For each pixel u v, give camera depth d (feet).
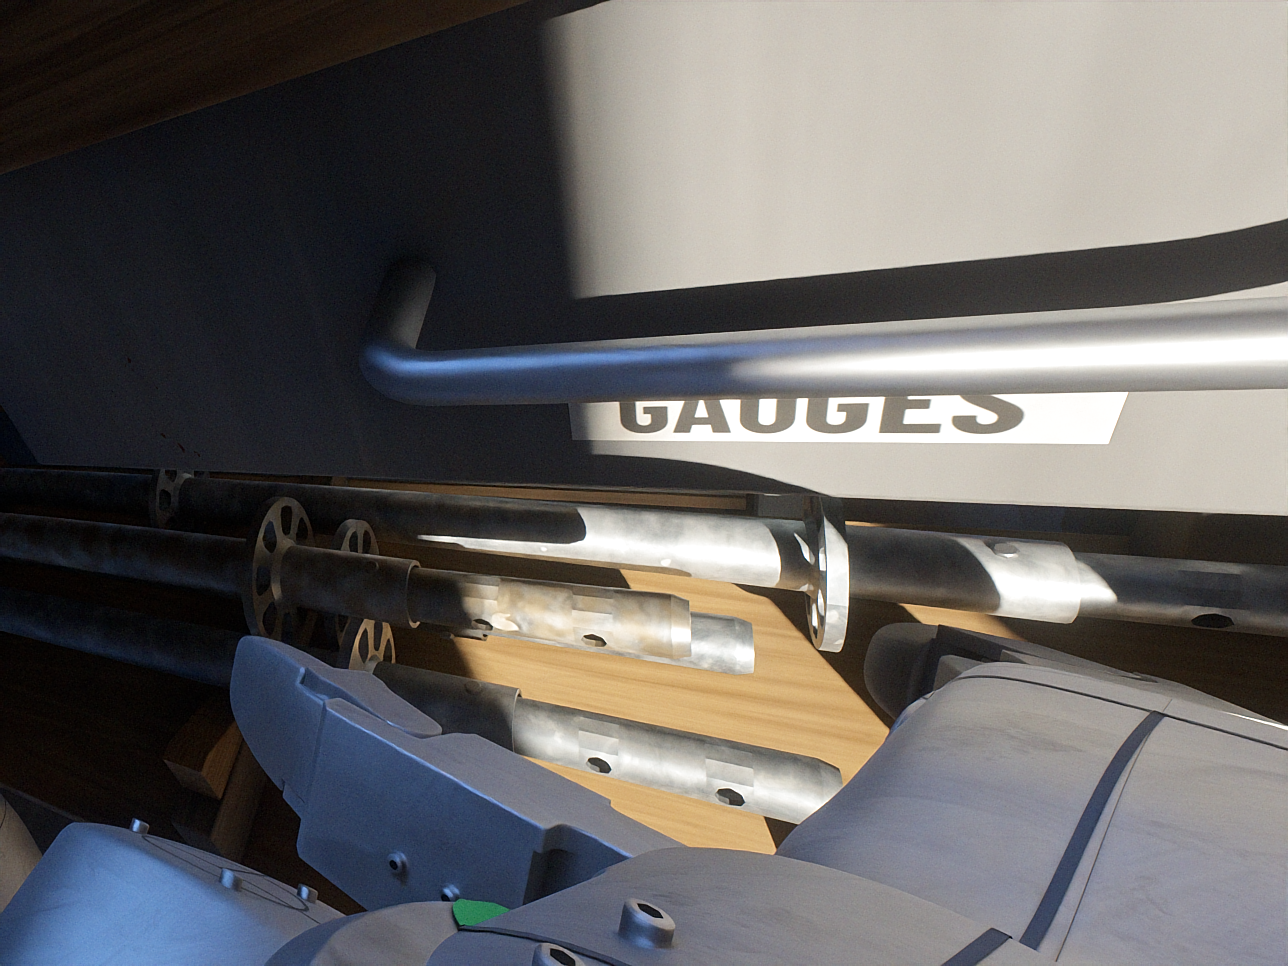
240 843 1.935
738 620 1.535
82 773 2.354
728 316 0.427
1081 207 0.328
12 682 2.783
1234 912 0.194
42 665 2.778
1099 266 0.338
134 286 0.639
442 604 1.628
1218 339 0.248
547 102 0.399
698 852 0.220
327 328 0.570
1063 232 0.336
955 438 0.412
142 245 0.604
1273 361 0.243
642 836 0.314
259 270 0.565
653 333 0.454
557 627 1.488
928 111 0.331
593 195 0.419
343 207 0.497
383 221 0.490
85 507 2.917
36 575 3.183
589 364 0.363
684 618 1.366
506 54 0.394
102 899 0.481
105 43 0.403
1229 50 0.281
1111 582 1.355
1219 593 1.281
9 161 0.494
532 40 0.384
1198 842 0.210
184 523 2.663
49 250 0.660
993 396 0.390
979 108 0.323
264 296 0.579
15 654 2.885
